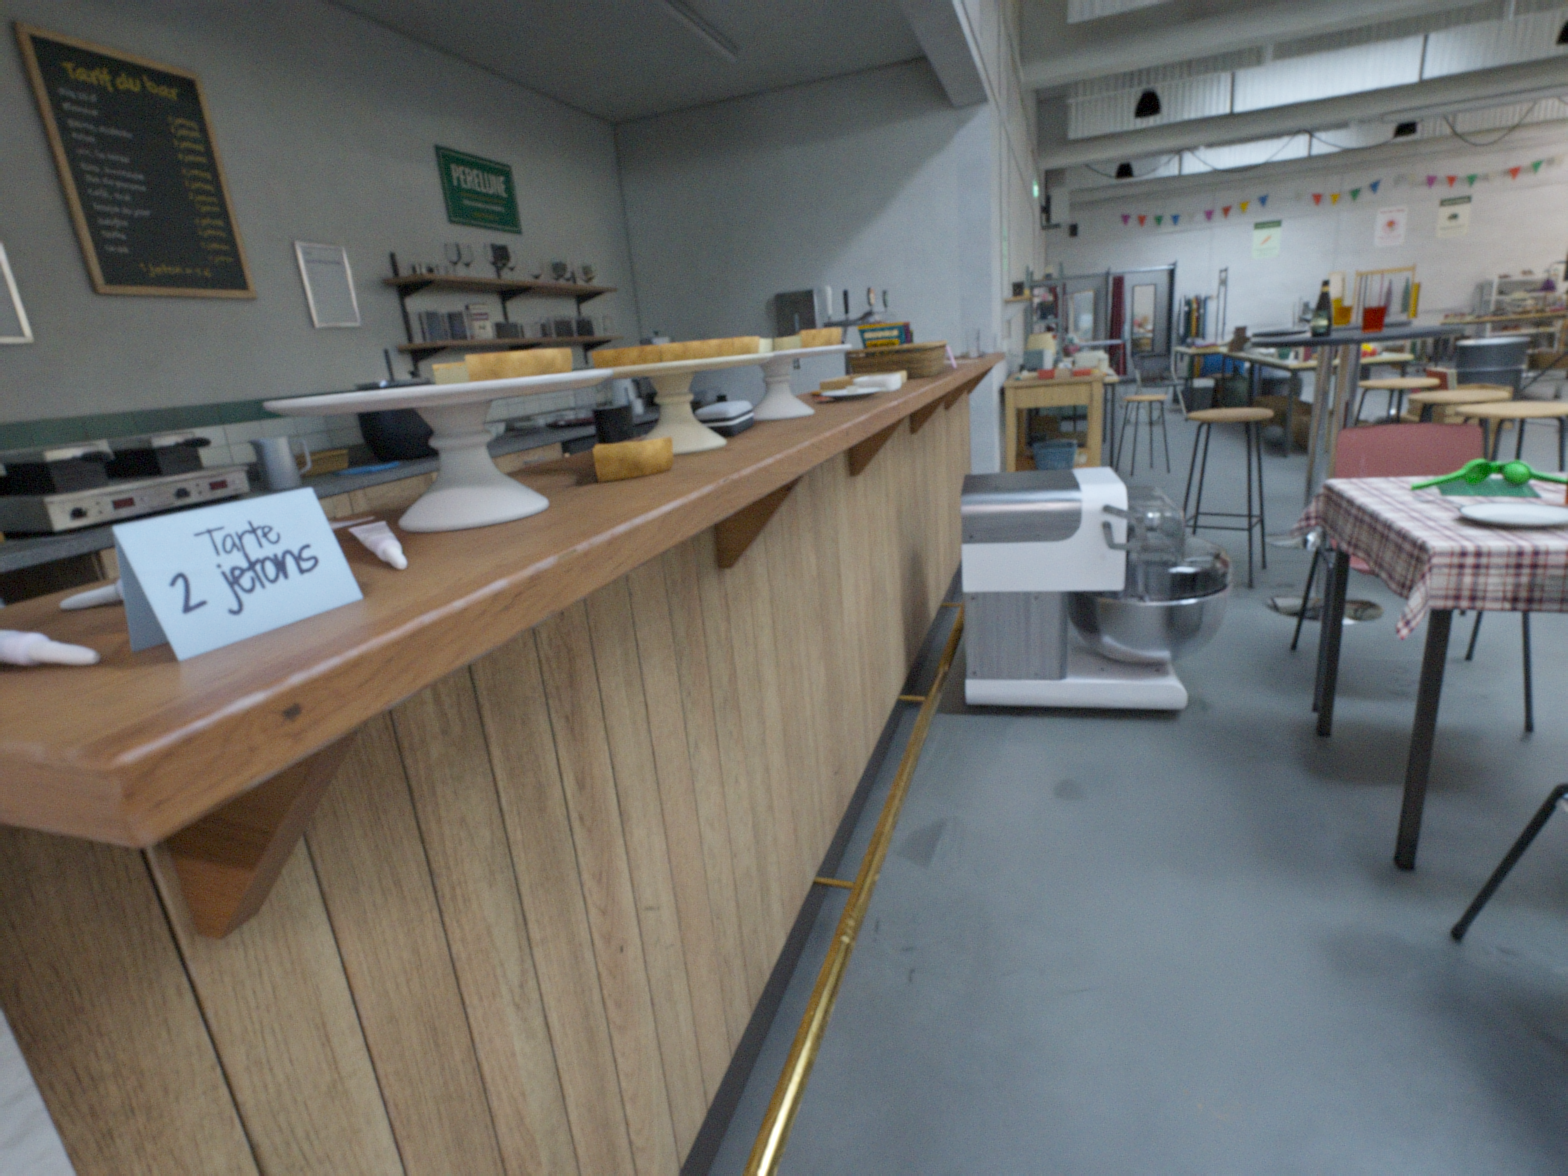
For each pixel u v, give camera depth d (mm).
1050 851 1932
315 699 363
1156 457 7094
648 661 1039
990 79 4595
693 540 1162
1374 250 13522
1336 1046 1360
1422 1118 1229
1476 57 8718
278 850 462
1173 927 1657
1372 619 3106
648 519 652
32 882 419
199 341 2878
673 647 1105
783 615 1533
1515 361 6643
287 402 573
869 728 2214
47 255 2445
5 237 2348
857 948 1680
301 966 568
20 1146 374
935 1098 1333
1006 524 2430
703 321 5664
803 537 1645
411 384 3252
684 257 5573
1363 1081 1295
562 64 4324
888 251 5126
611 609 953
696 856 1179
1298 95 9284
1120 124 9933
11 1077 371
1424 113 9887
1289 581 3638
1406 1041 1357
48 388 2451
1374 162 13189
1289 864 1810
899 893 1834
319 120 3331
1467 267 13194
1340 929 1611
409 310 3797
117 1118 457
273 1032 548
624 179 5551
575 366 5084
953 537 3804
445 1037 701
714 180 5353
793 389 5594
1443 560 1541
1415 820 1725
